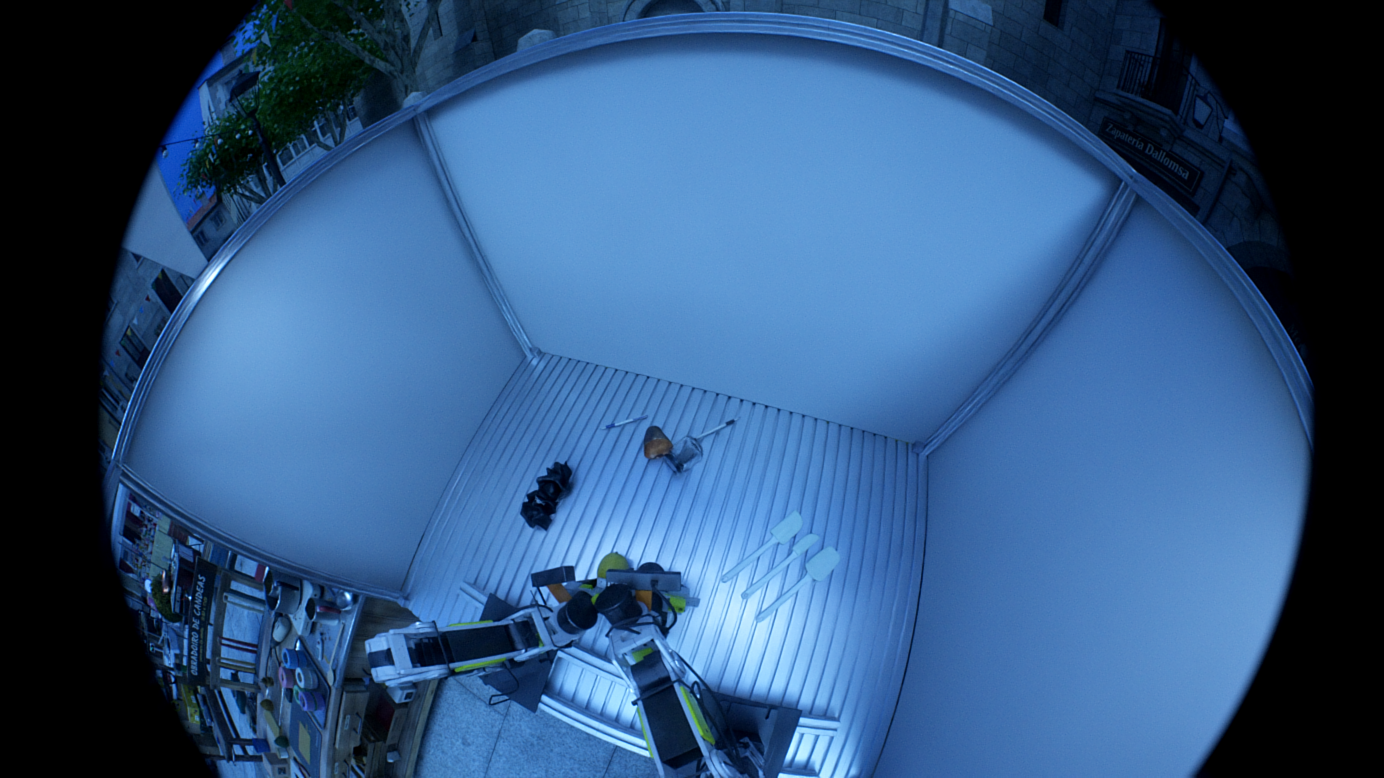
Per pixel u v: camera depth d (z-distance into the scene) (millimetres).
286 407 335
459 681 1165
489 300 886
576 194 573
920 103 275
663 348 926
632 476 892
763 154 430
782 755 481
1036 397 458
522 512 803
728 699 562
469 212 654
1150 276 165
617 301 818
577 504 850
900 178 384
